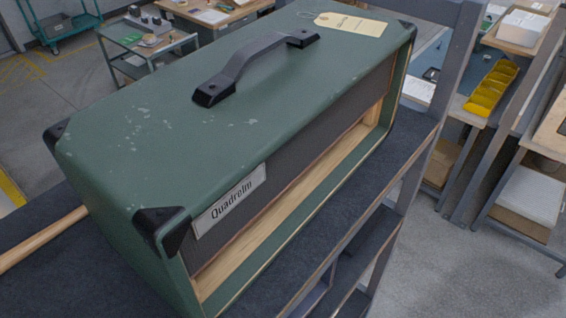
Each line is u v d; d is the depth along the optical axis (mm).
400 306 2212
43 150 3296
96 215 484
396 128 825
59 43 4868
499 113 2140
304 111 440
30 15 4592
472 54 2664
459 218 2578
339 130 608
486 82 2329
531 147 1952
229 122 427
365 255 1013
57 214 661
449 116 2317
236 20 3332
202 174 367
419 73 2476
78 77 4212
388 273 2374
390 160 751
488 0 661
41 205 677
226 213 431
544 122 1863
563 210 2712
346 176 676
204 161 380
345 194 687
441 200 2633
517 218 2442
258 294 547
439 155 2603
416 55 2663
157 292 519
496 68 2462
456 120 2299
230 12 3279
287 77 496
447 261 2427
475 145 2981
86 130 420
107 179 363
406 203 1069
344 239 625
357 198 679
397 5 762
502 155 3159
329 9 663
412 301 2233
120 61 3465
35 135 3455
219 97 450
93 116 440
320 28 606
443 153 2619
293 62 525
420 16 743
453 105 2211
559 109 1780
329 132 578
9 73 4320
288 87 478
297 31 563
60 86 4079
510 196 2526
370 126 779
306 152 542
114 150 395
